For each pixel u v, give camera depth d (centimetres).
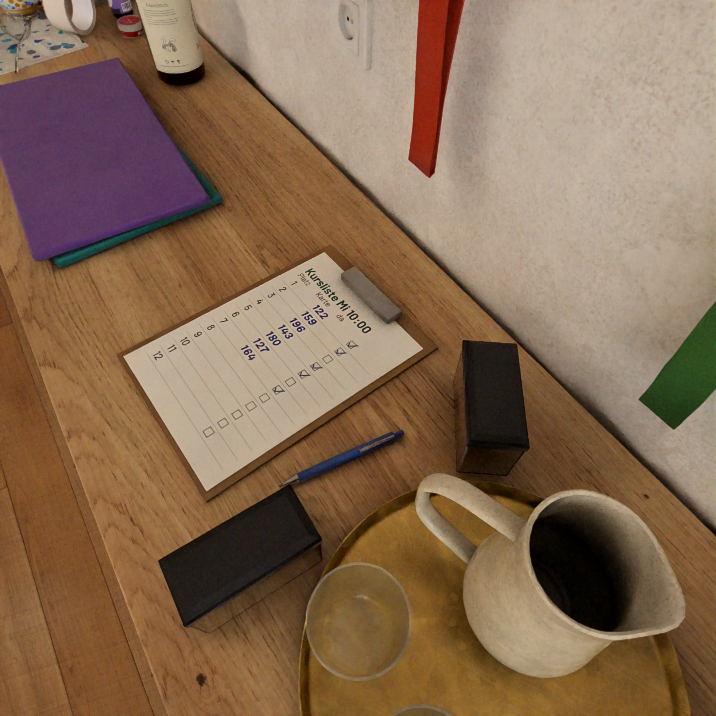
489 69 50.3
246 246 73.0
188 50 93.0
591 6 39.3
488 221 60.9
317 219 76.5
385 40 61.6
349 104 75.1
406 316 65.6
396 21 58.5
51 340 63.2
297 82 85.7
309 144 87.2
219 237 74.0
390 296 68.0
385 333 63.9
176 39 90.6
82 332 63.9
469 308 67.0
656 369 49.9
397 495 52.6
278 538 42.1
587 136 44.6
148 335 63.8
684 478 53.3
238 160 84.4
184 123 90.3
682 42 35.2
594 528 36.1
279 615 46.2
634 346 50.9
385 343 63.0
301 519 43.0
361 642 44.4
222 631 45.4
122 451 55.0
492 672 43.5
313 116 86.4
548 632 31.8
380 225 75.9
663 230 42.7
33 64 101.1
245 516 43.1
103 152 80.5
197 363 60.9
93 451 54.9
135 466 54.0
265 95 99.4
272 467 54.2
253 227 75.3
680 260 42.6
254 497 52.3
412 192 71.7
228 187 80.4
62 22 103.5
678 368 41.3
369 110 71.4
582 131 44.8
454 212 65.6
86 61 102.2
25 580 130.8
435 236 71.9
